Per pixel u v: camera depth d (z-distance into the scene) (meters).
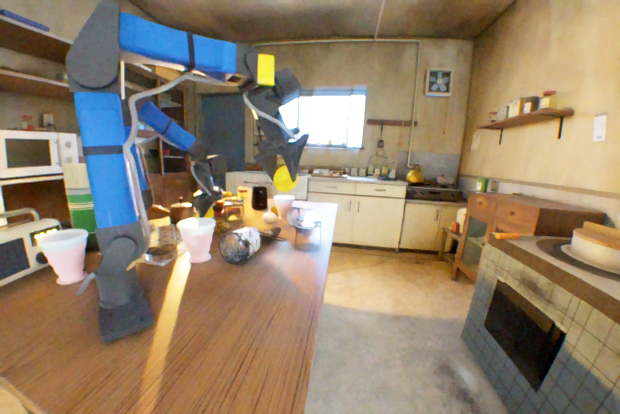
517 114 1.510
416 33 2.312
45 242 0.332
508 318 0.811
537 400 0.597
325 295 1.547
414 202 2.207
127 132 0.571
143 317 0.303
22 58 1.065
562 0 1.085
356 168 2.724
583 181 1.070
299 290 0.426
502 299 0.863
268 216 0.863
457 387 0.854
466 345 1.092
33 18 1.055
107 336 0.258
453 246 2.242
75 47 0.222
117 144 0.292
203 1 1.903
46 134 1.059
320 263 0.547
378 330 1.217
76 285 0.372
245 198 1.390
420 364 0.985
